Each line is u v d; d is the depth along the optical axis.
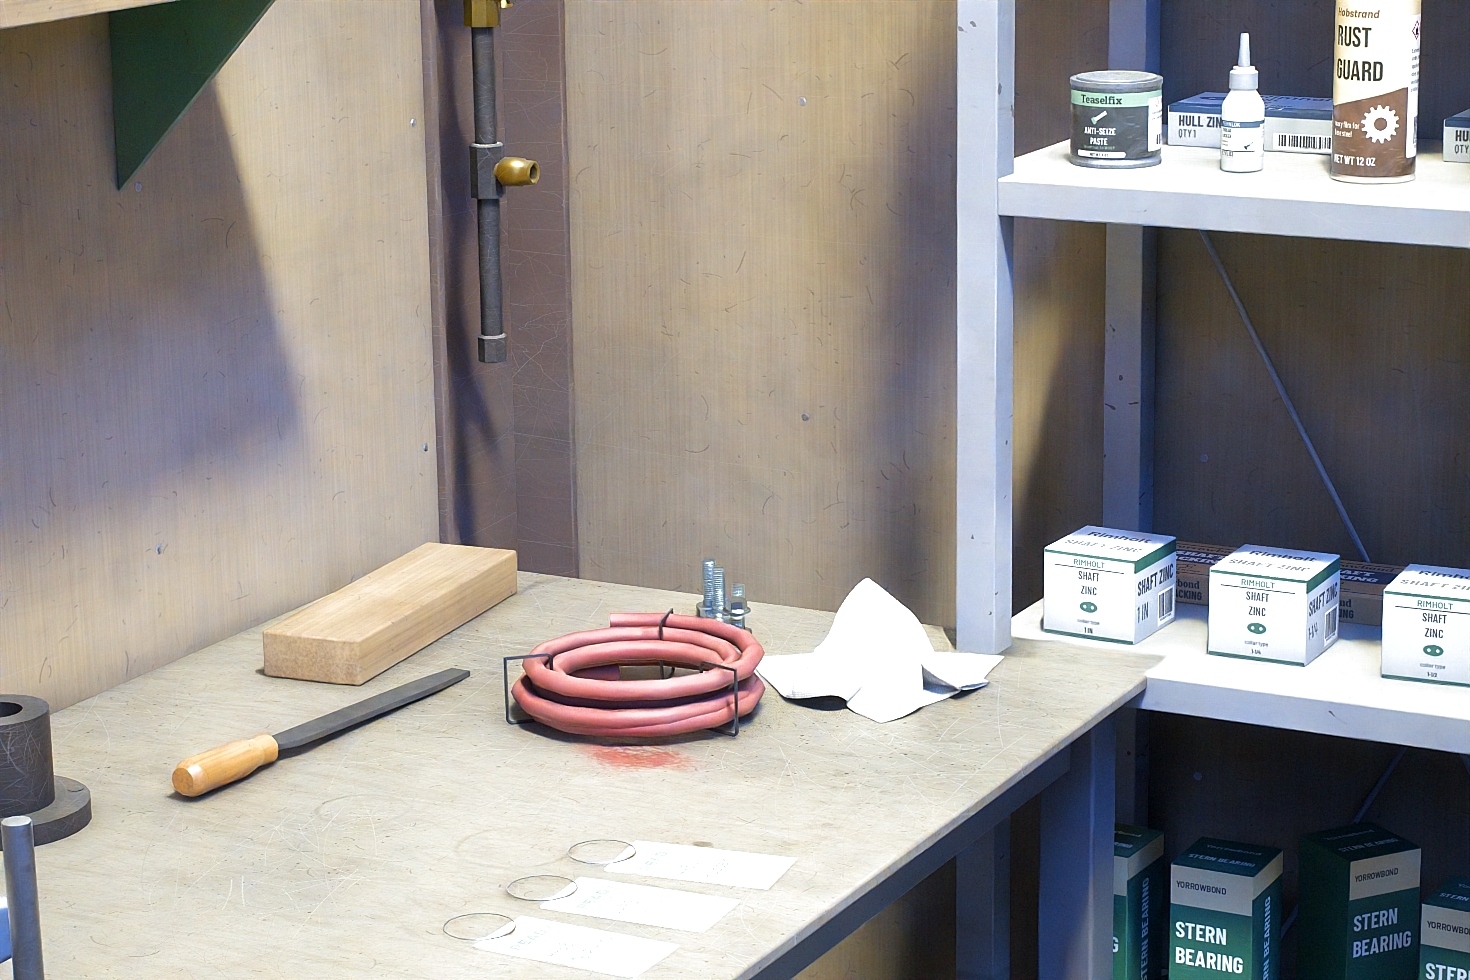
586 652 2.752
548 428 3.439
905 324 3.236
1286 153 2.873
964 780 2.549
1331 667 2.812
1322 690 2.751
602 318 3.393
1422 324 2.997
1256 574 2.815
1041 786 2.769
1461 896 2.829
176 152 2.828
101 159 2.742
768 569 3.366
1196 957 2.924
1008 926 2.945
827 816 2.476
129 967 2.213
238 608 2.971
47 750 2.469
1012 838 3.304
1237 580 2.824
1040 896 2.862
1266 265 3.053
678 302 3.348
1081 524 3.195
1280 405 3.076
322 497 3.067
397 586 2.944
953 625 3.283
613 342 3.393
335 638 2.796
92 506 2.777
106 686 2.817
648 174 3.332
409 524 3.199
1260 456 3.096
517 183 3.157
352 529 3.115
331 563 3.091
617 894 2.324
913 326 3.232
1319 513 3.082
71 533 2.757
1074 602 2.900
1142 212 2.710
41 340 2.699
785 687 2.770
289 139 2.967
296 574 3.043
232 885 2.356
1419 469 3.028
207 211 2.873
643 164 3.332
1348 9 2.686
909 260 3.219
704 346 3.345
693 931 2.260
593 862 2.382
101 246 2.753
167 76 2.715
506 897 2.326
